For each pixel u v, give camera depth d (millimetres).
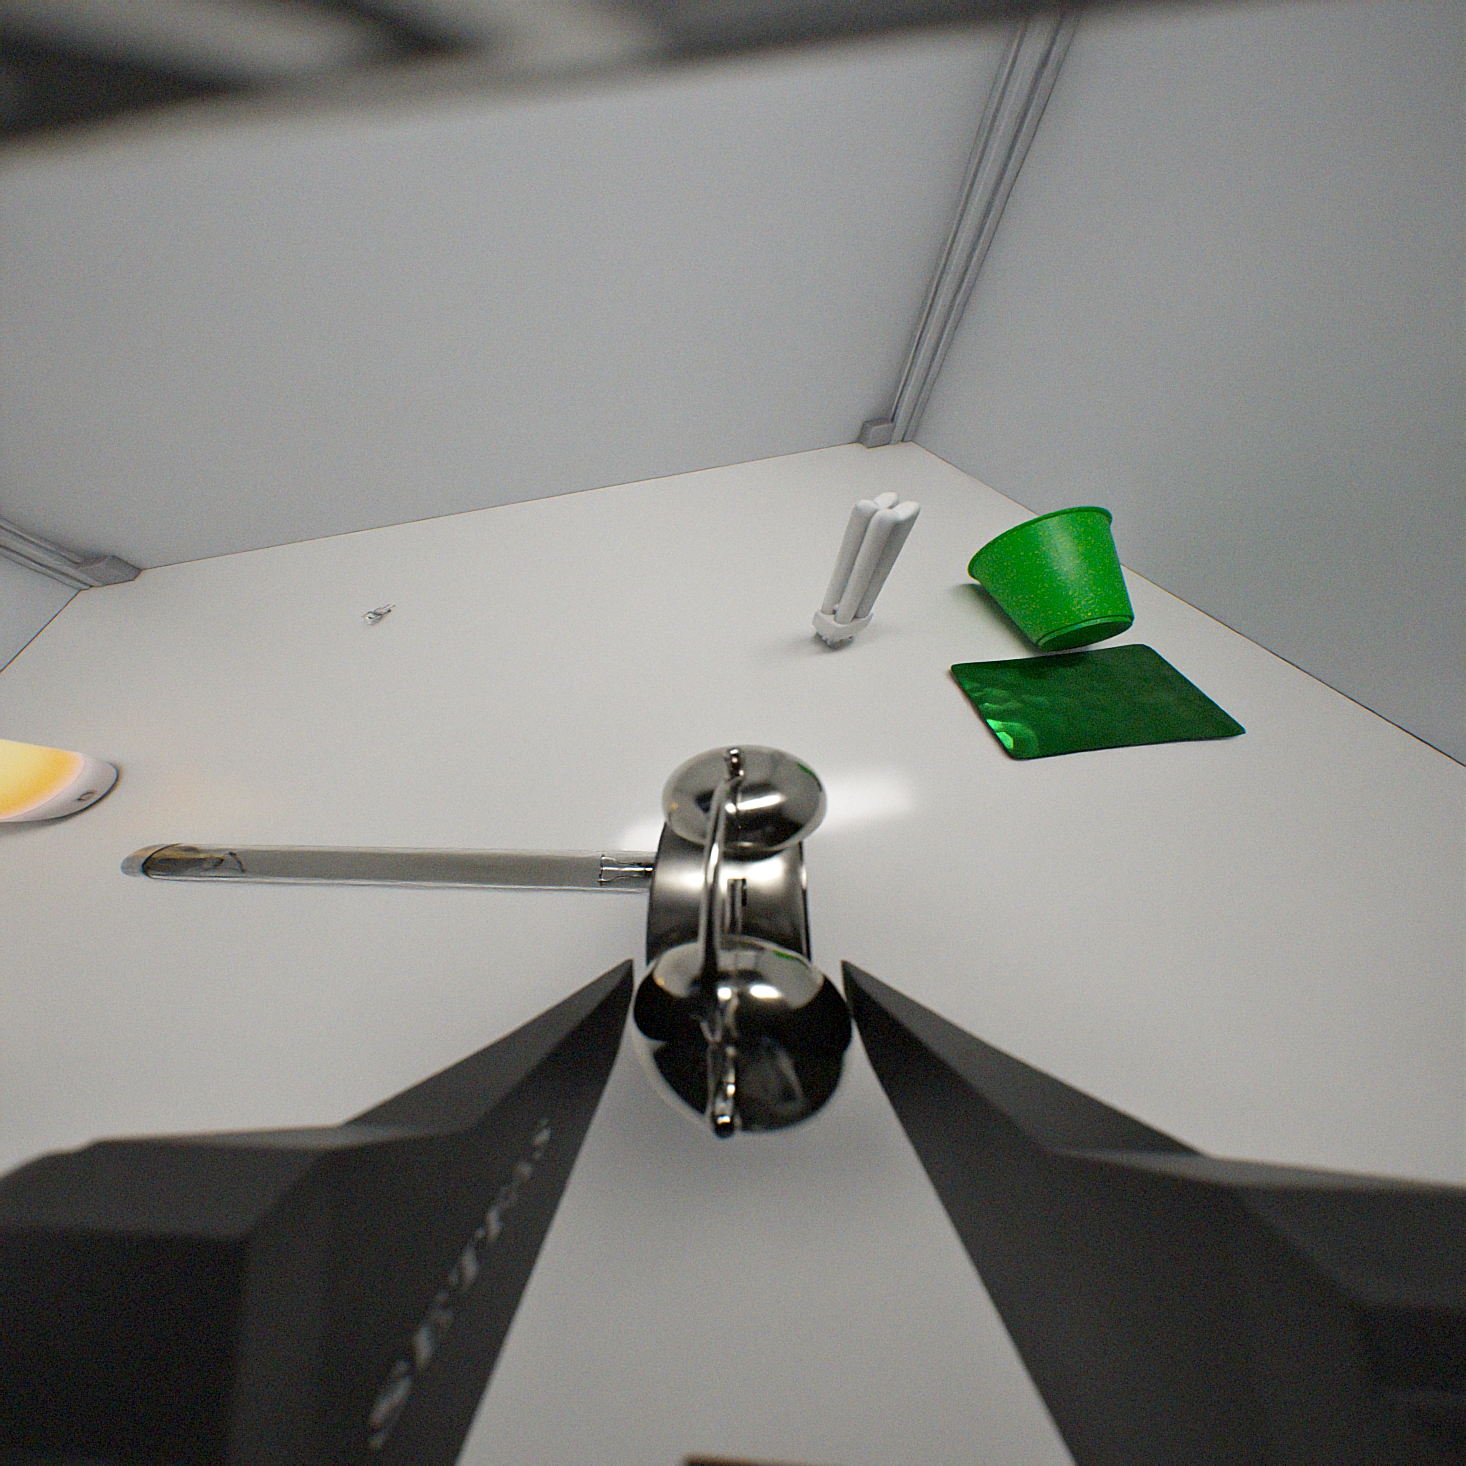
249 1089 182
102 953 222
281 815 264
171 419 356
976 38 266
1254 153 215
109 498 400
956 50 269
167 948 221
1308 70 194
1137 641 289
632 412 427
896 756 252
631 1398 129
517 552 426
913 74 274
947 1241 142
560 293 335
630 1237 148
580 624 350
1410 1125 148
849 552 228
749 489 464
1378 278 196
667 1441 124
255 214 270
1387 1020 165
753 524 420
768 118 278
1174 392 274
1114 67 249
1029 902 200
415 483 447
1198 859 205
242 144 247
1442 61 168
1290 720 245
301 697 326
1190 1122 153
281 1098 180
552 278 326
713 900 69
